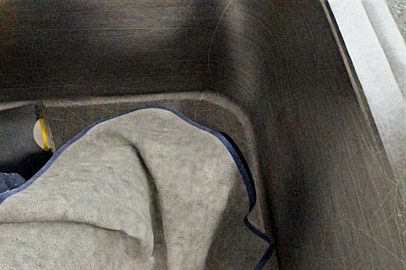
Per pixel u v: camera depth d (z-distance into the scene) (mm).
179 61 433
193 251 345
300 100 324
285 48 351
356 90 245
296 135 332
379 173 221
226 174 344
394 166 216
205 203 338
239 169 346
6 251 250
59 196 284
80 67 427
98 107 450
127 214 306
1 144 354
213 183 340
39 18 384
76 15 387
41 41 401
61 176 308
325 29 280
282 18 355
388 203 213
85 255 288
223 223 356
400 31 268
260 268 343
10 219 263
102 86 446
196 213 337
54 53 412
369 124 233
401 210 205
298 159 329
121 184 324
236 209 352
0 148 354
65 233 281
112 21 395
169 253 338
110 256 313
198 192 337
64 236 279
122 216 302
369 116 234
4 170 357
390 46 260
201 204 337
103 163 336
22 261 252
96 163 334
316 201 298
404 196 208
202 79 451
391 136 226
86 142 374
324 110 285
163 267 361
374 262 225
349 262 251
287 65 348
